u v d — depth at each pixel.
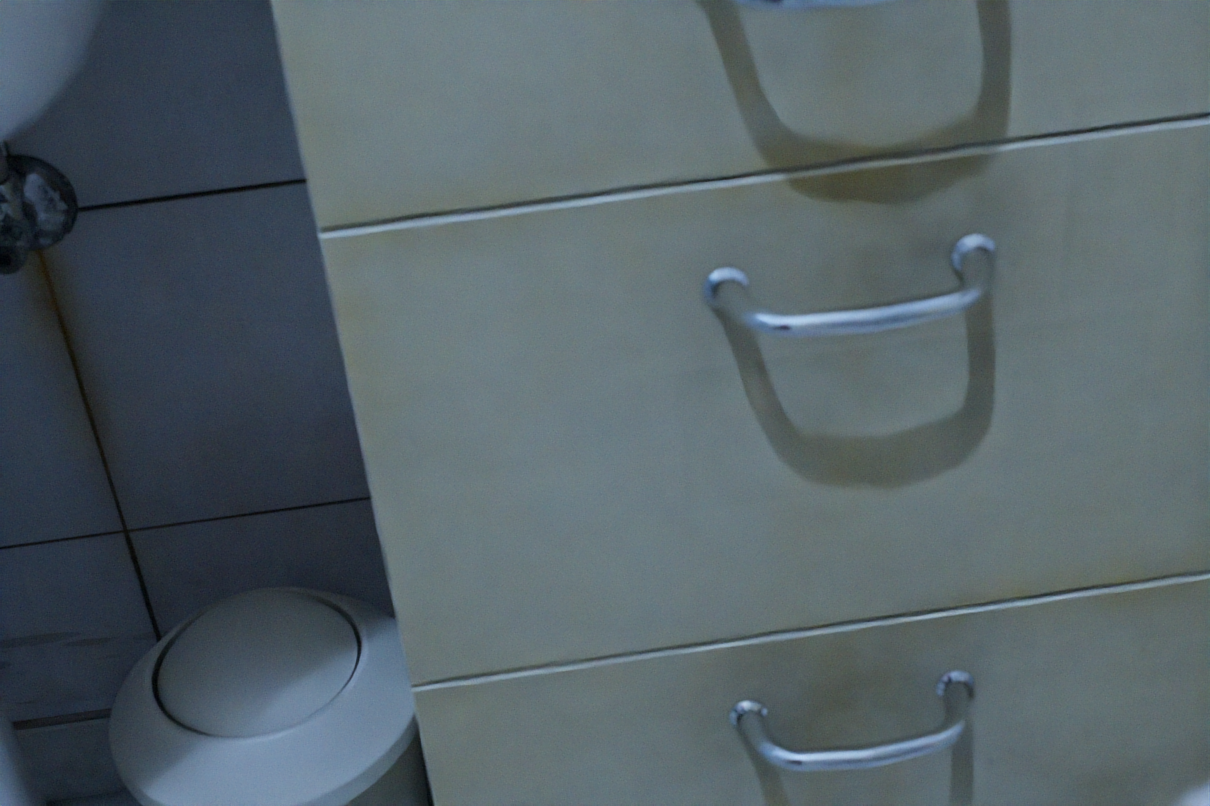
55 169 1.047
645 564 0.838
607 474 0.805
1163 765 0.961
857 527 0.840
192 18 1.007
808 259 0.752
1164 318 0.791
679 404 0.787
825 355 0.781
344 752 1.043
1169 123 0.736
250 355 1.139
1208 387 0.816
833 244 0.749
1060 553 0.864
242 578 1.242
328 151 0.698
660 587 0.847
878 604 0.870
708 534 0.832
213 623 1.087
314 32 0.669
